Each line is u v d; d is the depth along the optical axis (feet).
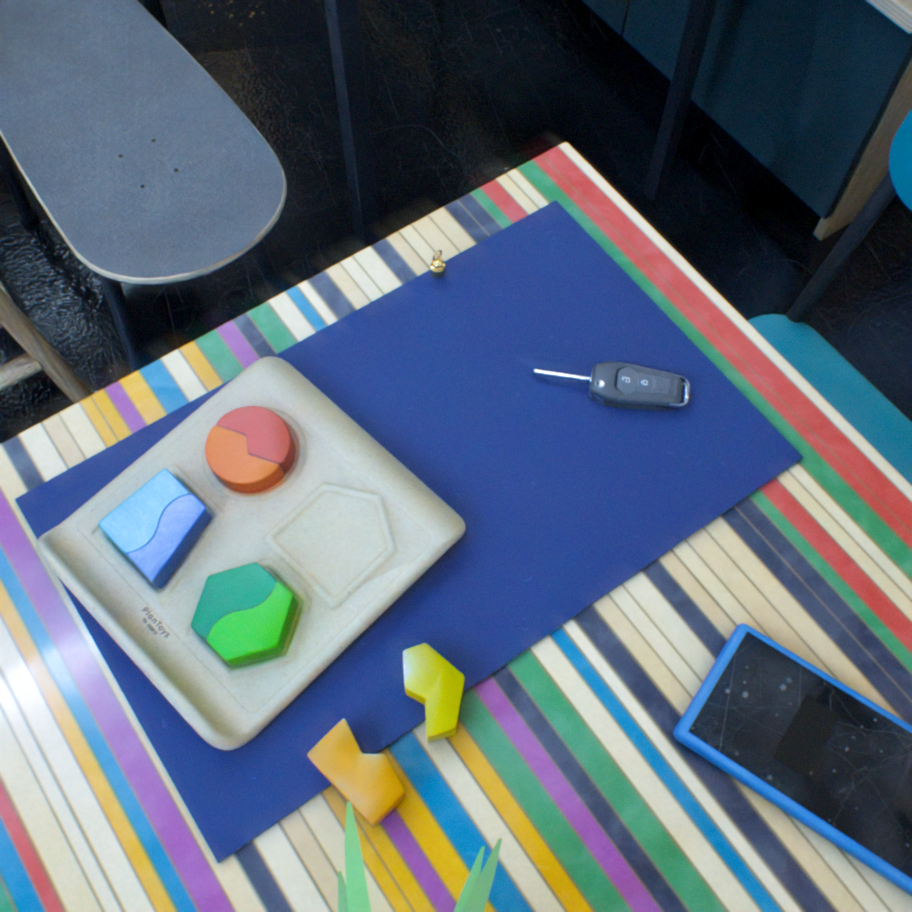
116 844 1.728
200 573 1.896
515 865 1.718
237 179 3.672
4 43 3.987
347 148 3.794
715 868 1.718
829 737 1.779
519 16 6.165
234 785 1.763
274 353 2.181
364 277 2.275
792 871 1.717
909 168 2.809
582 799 1.767
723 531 2.000
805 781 1.745
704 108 5.519
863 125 4.651
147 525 1.887
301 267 5.292
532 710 1.837
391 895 1.695
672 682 1.862
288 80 5.906
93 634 1.884
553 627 1.896
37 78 3.902
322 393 2.092
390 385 2.133
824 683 1.822
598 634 1.903
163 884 1.700
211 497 1.960
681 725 1.791
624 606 1.928
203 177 3.683
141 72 3.919
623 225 2.348
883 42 4.321
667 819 1.753
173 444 2.011
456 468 2.046
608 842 1.736
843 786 1.741
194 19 6.132
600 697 1.849
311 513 1.936
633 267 2.293
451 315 2.216
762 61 4.972
